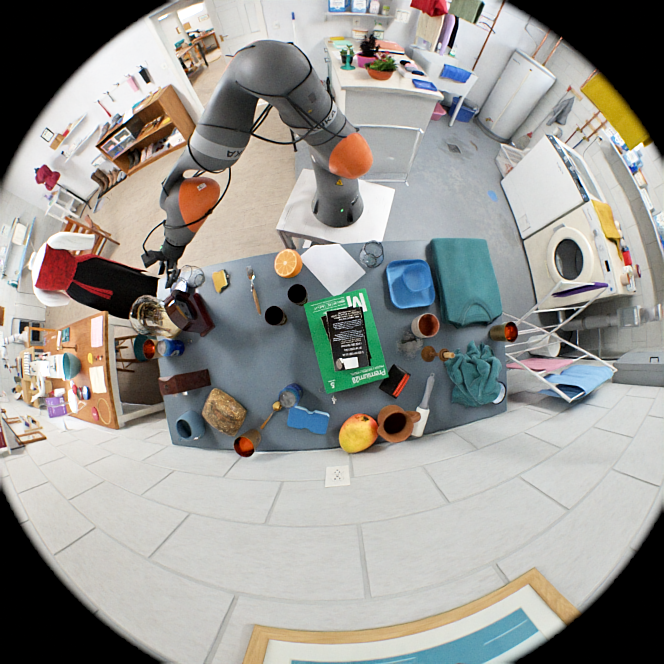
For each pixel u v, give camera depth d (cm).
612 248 68.1
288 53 16.8
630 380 41.3
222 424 71.1
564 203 97.8
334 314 66.2
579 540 9.7
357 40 84.2
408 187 168.6
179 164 34.6
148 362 159.6
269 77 20.0
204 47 172.4
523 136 147.1
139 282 137.0
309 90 25.7
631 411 27.4
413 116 103.5
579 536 10.5
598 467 21.8
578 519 14.1
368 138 126.0
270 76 19.9
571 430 43.7
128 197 170.5
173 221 45.0
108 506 26.2
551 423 54.5
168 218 44.9
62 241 55.5
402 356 80.9
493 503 32.4
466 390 75.0
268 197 167.7
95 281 92.9
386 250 83.1
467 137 174.6
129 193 170.9
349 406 79.9
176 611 8.4
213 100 24.8
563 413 56.8
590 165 77.7
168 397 79.6
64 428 60.0
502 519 26.6
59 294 70.1
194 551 24.7
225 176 169.6
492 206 168.6
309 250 83.0
